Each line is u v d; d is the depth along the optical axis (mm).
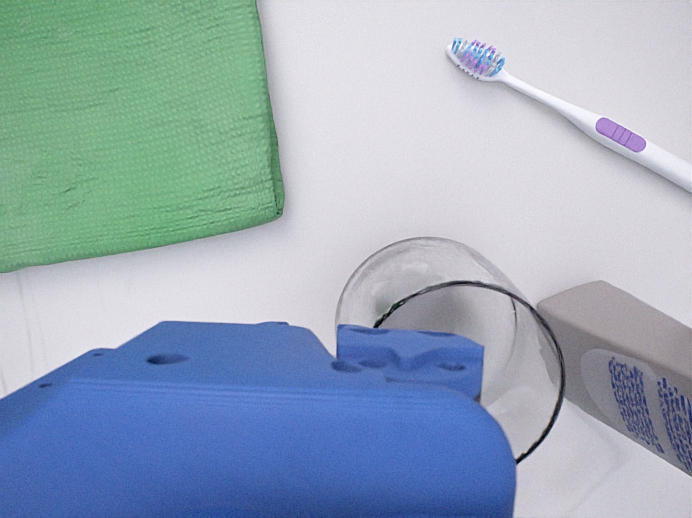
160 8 221
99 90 230
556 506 266
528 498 266
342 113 238
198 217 229
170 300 254
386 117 238
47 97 231
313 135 240
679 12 227
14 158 234
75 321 257
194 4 218
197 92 222
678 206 241
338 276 250
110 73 228
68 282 254
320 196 244
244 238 248
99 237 232
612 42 230
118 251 235
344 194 244
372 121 238
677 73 231
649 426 174
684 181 229
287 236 247
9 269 238
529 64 232
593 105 234
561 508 266
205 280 252
